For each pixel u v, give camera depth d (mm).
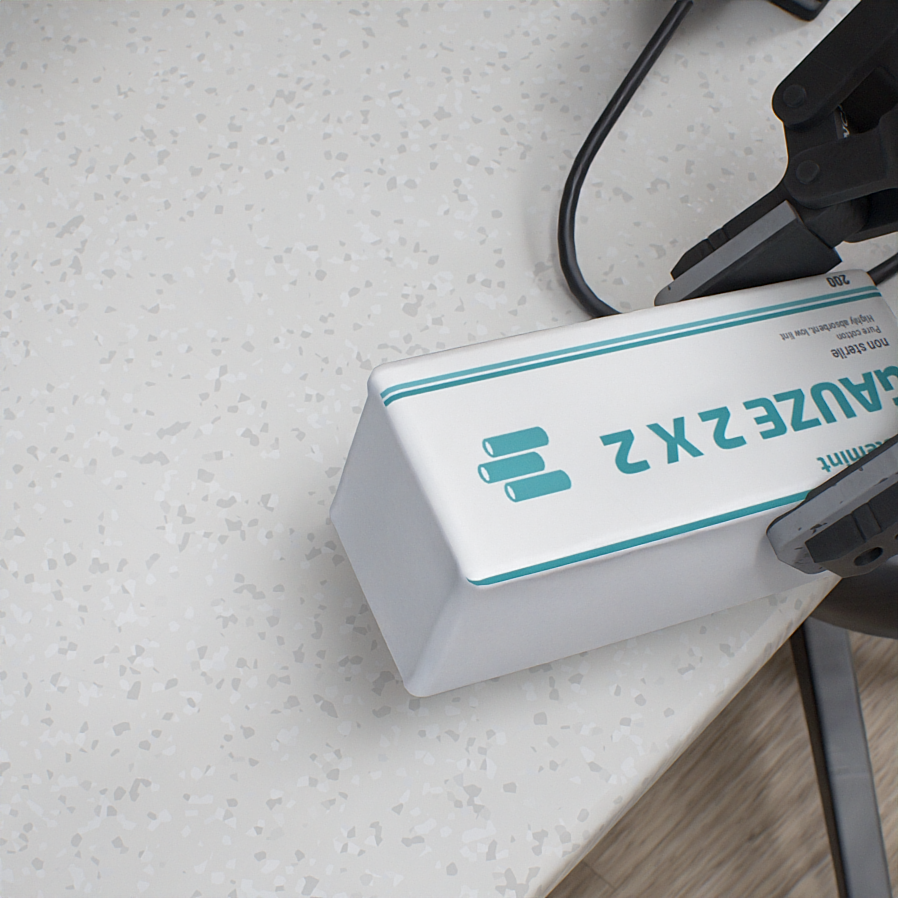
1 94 491
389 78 491
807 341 358
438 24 499
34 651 423
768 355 353
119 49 496
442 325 458
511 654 345
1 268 467
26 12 503
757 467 336
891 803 1208
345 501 360
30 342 457
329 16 500
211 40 497
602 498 324
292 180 477
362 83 490
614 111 456
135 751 412
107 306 461
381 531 341
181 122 485
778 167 478
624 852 1198
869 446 346
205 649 423
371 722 415
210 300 462
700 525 327
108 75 493
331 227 471
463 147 481
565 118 485
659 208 473
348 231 470
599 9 501
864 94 374
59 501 439
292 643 423
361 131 483
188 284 464
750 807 1209
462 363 334
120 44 497
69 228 471
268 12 501
